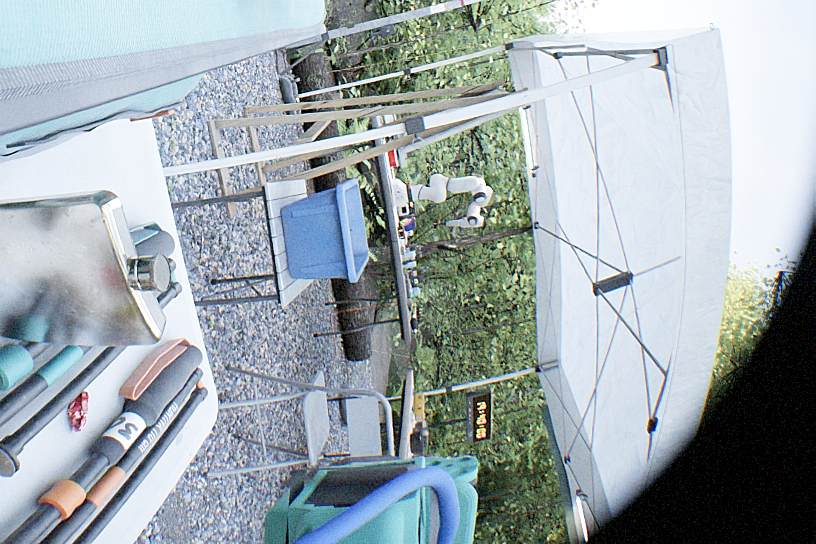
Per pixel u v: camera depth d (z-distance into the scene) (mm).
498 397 6224
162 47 146
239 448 2280
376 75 7210
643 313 2822
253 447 2433
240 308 2766
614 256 3233
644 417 2055
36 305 301
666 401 1172
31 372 350
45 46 96
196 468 1868
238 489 2137
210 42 182
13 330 318
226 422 2261
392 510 85
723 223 1199
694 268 1224
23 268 297
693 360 1163
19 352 316
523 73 4168
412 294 4119
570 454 2556
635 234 3027
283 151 1752
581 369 3335
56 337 308
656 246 2820
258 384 2727
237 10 208
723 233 1194
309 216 1971
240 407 2431
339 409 4349
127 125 588
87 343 303
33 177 425
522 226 5847
